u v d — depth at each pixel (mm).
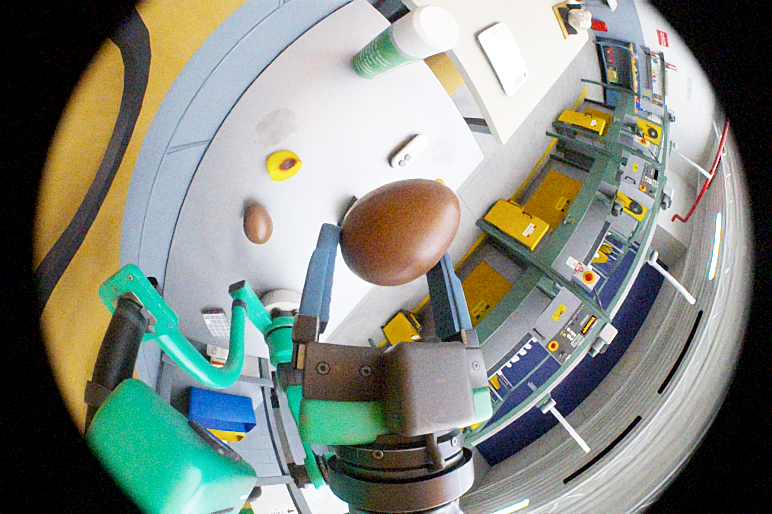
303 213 390
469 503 1675
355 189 415
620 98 1050
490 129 528
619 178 1411
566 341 990
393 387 51
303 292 79
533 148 1851
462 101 1222
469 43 313
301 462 1560
